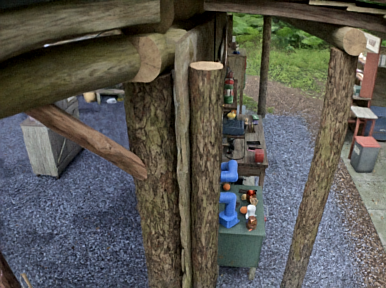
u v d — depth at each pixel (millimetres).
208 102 1182
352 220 3351
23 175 4193
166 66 1163
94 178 4174
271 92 7316
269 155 4746
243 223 2515
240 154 3113
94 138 1045
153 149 1259
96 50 912
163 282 1657
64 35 729
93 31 805
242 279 2716
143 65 1044
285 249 3033
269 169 4367
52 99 839
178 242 1567
